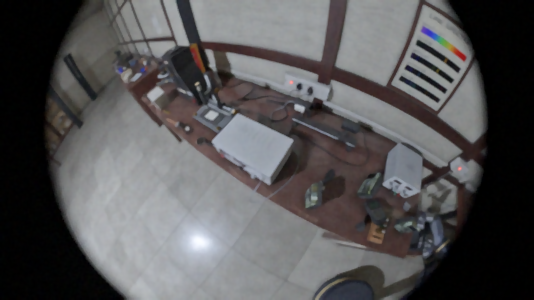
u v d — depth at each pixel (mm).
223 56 1117
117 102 2772
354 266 860
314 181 651
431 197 733
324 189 622
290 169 698
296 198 610
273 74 985
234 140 658
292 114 910
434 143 535
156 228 1157
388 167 591
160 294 649
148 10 1106
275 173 607
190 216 1281
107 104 2828
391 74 519
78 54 2091
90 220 984
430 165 609
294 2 547
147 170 1608
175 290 731
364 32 479
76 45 1849
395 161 545
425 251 211
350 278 695
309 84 817
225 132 688
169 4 896
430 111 471
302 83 841
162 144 1863
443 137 469
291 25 654
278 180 668
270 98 1010
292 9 581
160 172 1595
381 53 494
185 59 848
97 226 969
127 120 2268
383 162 662
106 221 1065
